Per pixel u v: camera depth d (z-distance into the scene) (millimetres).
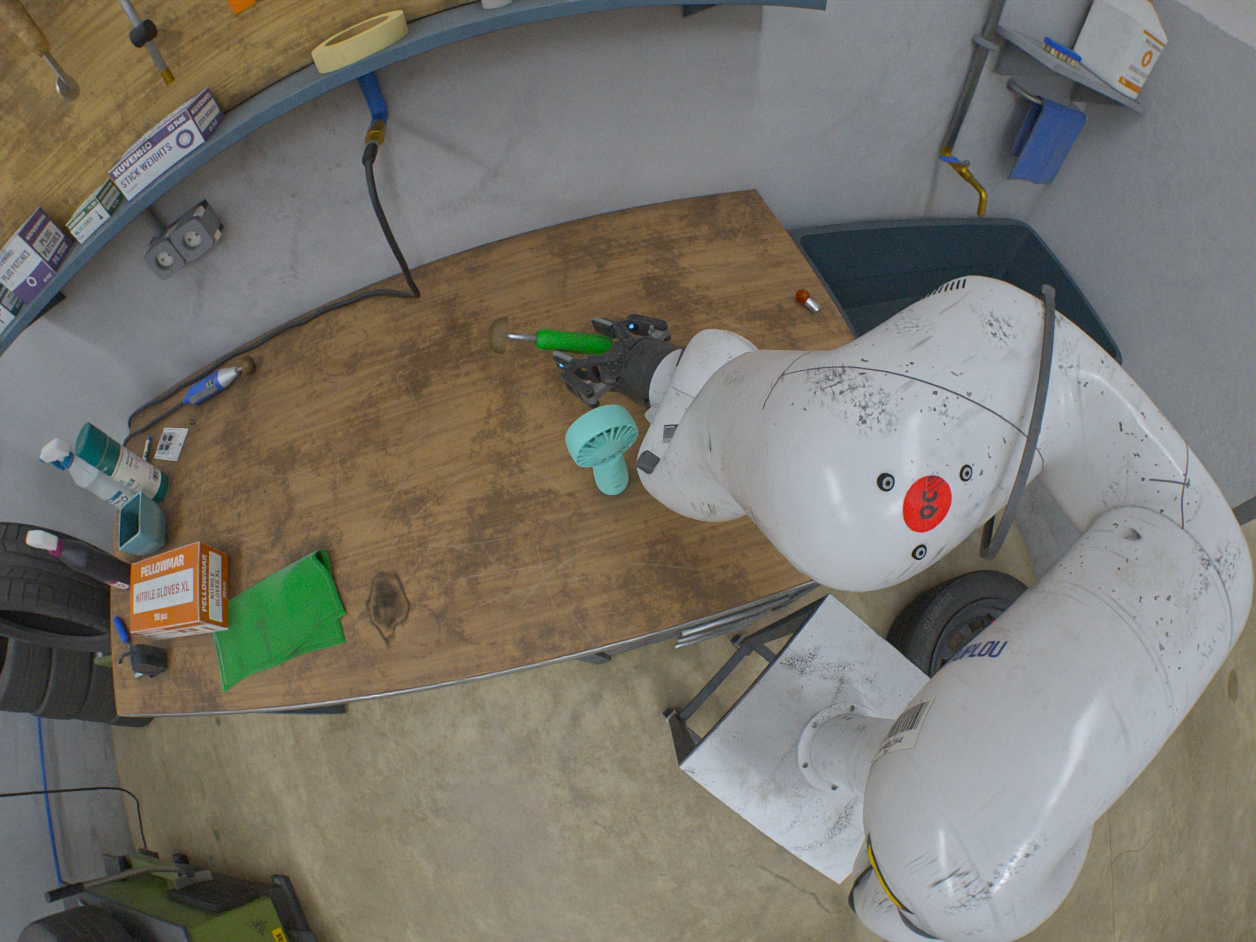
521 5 354
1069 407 129
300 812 1161
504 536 613
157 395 746
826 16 517
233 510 633
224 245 570
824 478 141
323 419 689
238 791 1158
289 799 1176
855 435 138
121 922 405
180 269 513
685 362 403
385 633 566
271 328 780
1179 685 70
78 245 304
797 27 539
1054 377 129
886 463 134
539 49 513
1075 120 616
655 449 407
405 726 1313
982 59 549
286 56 334
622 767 1275
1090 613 97
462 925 1043
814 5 385
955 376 134
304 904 998
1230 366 516
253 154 464
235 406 712
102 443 471
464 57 487
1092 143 684
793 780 556
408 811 1202
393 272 800
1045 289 137
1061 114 606
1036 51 438
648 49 553
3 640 653
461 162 652
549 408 680
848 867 497
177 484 655
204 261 570
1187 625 74
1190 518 86
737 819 1202
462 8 378
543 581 591
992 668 109
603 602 580
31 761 610
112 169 252
